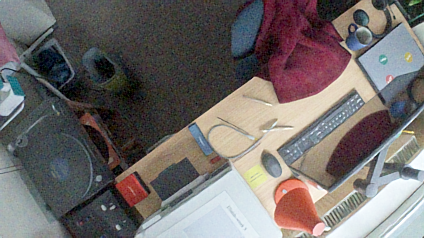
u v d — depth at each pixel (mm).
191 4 1815
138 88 1797
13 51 952
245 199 862
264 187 1043
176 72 1800
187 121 1790
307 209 601
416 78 685
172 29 1809
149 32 1809
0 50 914
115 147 1346
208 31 1809
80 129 1031
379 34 1029
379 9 1041
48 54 1612
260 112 1052
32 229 888
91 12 1814
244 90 1054
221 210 860
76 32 1809
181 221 858
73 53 1804
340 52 1045
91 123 1258
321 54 1050
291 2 833
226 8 1814
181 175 985
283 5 828
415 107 541
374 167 680
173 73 1800
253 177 1044
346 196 1083
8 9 1368
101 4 1815
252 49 1146
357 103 1036
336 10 1542
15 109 921
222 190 863
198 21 1811
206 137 1049
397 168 732
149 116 1791
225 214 859
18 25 1549
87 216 1000
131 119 1791
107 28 1810
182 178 985
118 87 1522
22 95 896
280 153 1035
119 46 1806
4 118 920
